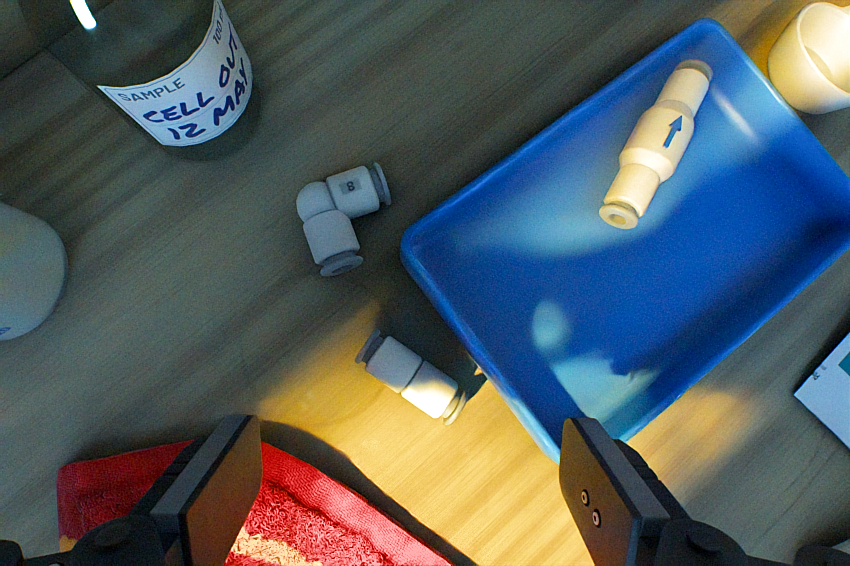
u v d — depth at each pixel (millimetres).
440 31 185
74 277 166
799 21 167
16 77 174
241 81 149
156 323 165
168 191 172
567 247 173
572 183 177
